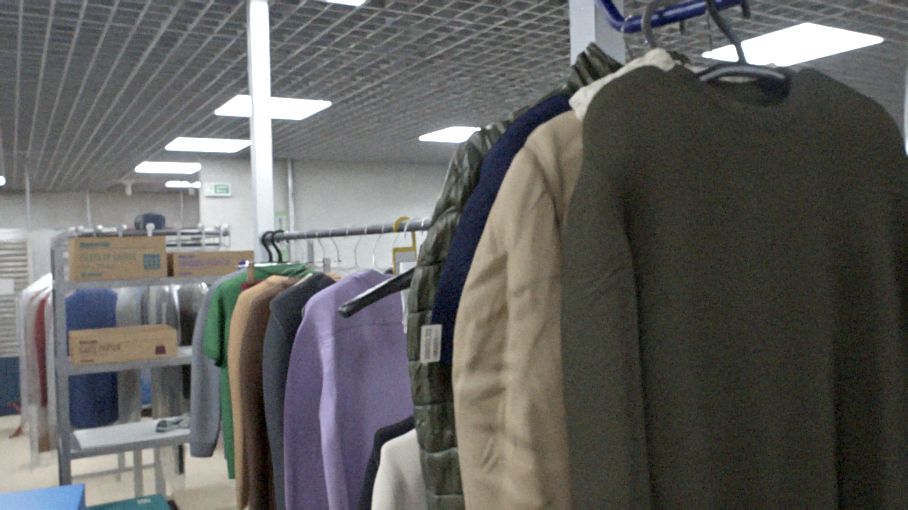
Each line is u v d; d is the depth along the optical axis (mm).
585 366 732
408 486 1414
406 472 1416
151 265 3618
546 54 3651
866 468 871
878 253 874
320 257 7703
